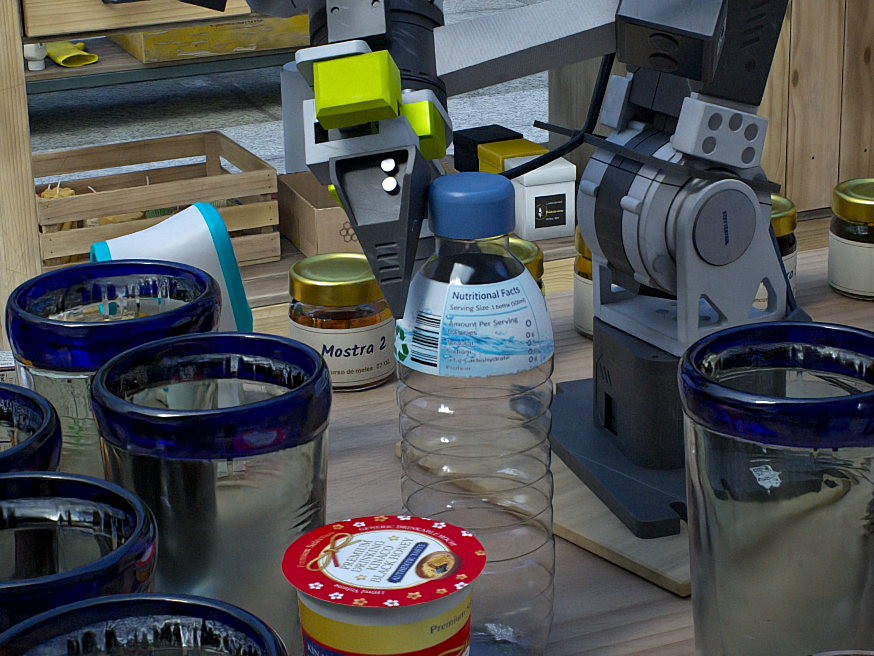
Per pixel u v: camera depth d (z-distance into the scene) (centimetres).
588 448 101.6
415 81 81.9
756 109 96.0
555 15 83.2
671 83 95.6
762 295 123.7
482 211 76.7
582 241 120.0
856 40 352.2
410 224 76.7
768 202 98.0
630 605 89.5
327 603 67.1
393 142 77.1
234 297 97.1
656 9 81.9
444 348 77.3
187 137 357.2
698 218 94.4
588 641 86.5
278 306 324.4
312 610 68.3
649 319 99.9
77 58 523.1
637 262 96.0
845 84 354.0
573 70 375.1
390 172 77.0
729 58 93.8
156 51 521.2
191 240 95.8
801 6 345.5
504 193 77.1
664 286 96.1
